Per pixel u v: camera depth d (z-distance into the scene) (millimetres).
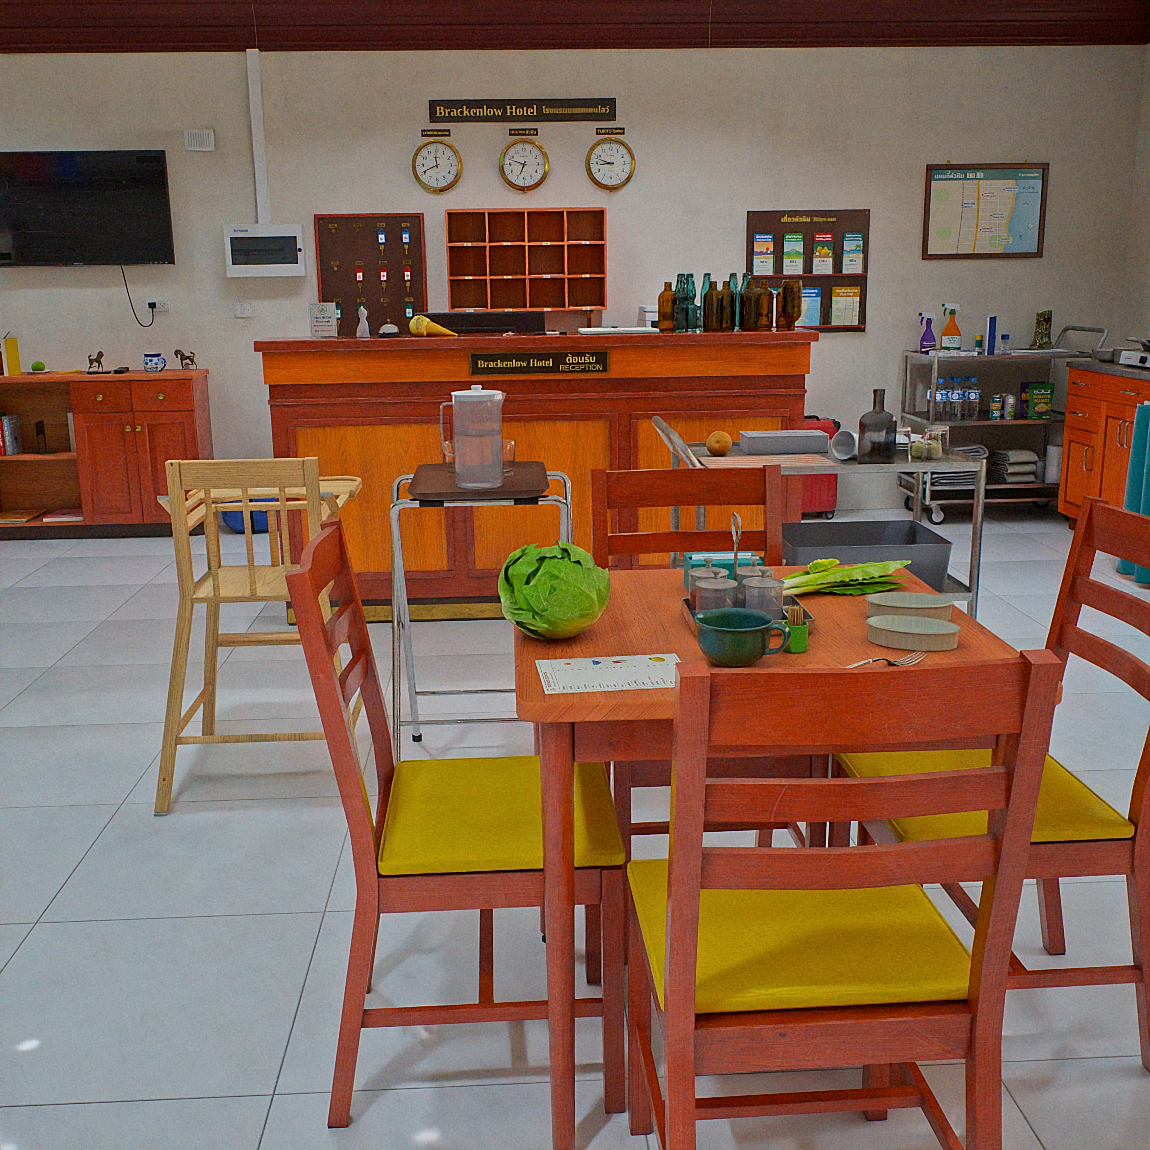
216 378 6576
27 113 6223
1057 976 1986
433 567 4724
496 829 1931
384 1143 1906
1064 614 2233
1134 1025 2173
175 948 2473
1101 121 6493
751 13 6253
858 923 1641
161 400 6253
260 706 3870
